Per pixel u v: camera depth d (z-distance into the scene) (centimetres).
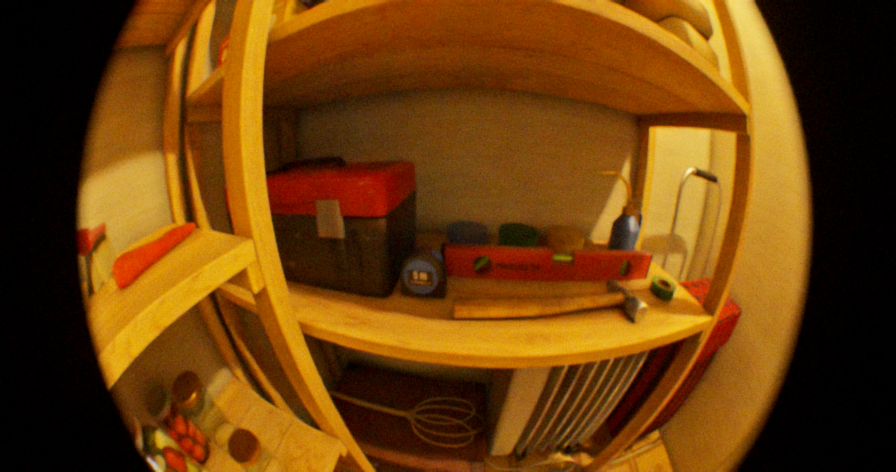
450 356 24.9
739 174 14.0
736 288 26.1
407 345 25.6
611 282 32.5
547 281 38.3
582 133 49.1
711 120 18.6
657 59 15.0
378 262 31.8
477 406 64.1
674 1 10.6
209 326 28.2
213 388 26.0
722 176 34.8
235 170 16.1
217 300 32.1
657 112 34.7
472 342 26.2
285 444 24.6
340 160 37.8
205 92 19.5
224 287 30.4
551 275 37.8
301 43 19.2
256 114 16.4
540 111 49.3
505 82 42.2
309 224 31.2
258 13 12.1
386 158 57.5
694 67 11.3
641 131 44.9
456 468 44.0
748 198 12.2
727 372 19.9
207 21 17.0
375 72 35.6
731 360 20.0
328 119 56.1
